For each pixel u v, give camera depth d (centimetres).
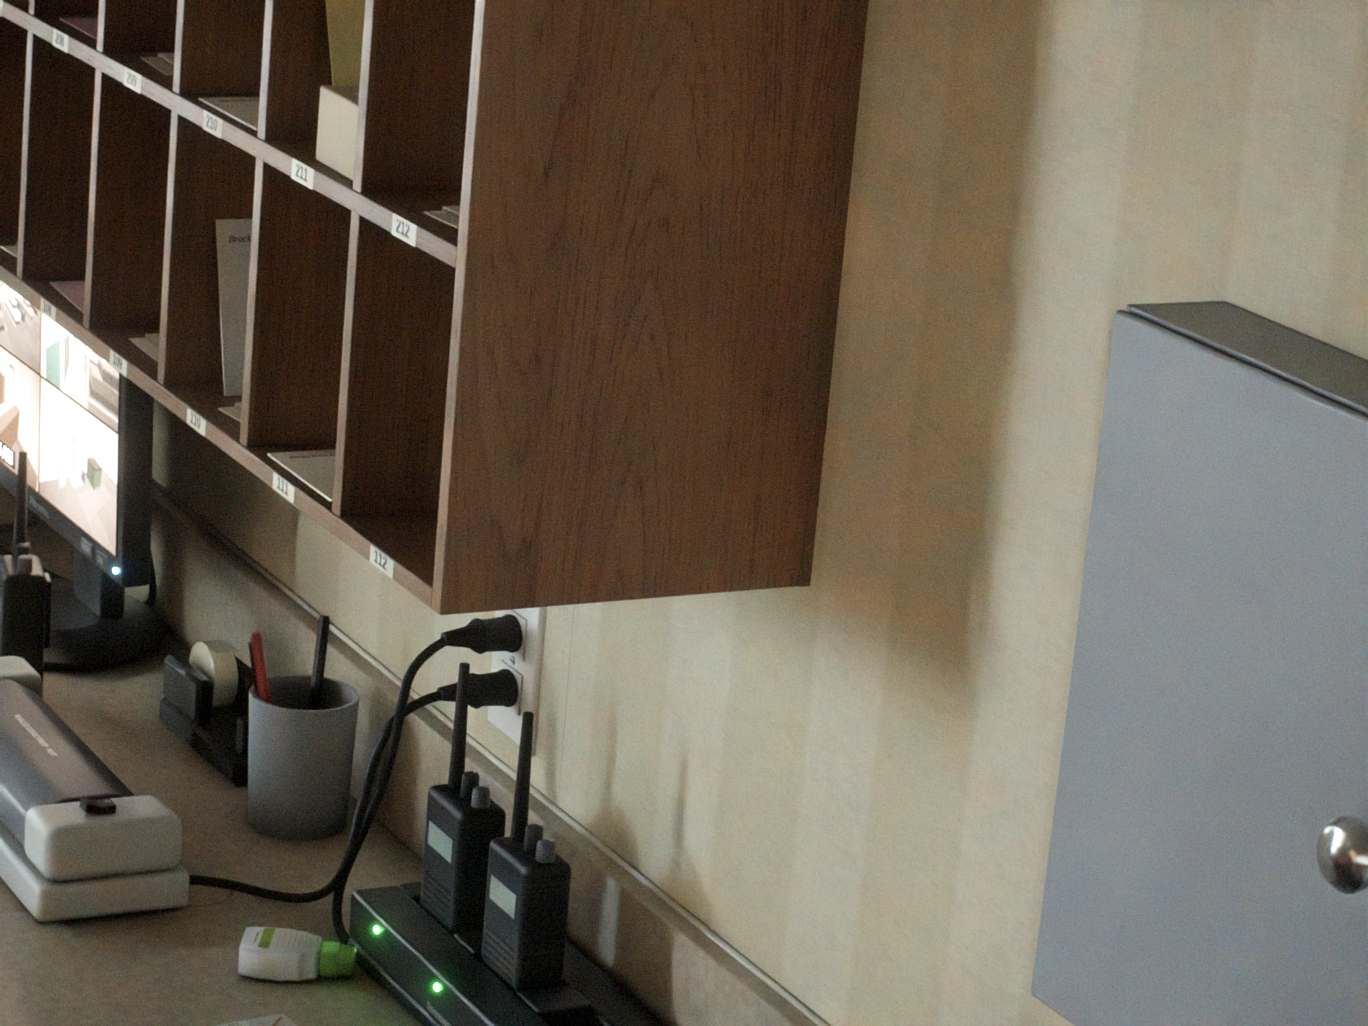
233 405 236.3
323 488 219.7
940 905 203.6
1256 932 166.9
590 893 237.4
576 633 241.3
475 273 197.5
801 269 207.5
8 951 238.7
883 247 204.7
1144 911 174.7
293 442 228.7
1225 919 169.0
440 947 234.2
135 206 251.0
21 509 280.3
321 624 264.8
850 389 208.8
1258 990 167.0
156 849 245.2
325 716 259.5
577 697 241.8
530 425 201.9
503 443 201.4
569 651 242.4
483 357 199.3
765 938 221.4
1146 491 172.6
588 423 203.7
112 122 248.3
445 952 233.5
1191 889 171.2
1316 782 162.4
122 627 298.6
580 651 241.0
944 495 200.7
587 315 201.6
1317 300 170.9
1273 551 164.2
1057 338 190.1
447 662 259.6
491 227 197.2
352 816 267.6
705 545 209.8
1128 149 183.5
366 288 211.3
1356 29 167.0
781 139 204.3
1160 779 172.9
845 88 205.4
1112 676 175.9
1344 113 168.2
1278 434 163.3
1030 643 194.1
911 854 206.0
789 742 217.4
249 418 226.7
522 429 201.8
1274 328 172.4
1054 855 181.3
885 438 205.8
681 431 206.8
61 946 240.4
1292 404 162.3
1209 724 169.2
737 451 209.0
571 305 201.0
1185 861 171.5
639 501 206.8
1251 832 166.8
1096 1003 178.7
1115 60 184.0
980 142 195.4
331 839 263.0
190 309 238.9
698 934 226.8
